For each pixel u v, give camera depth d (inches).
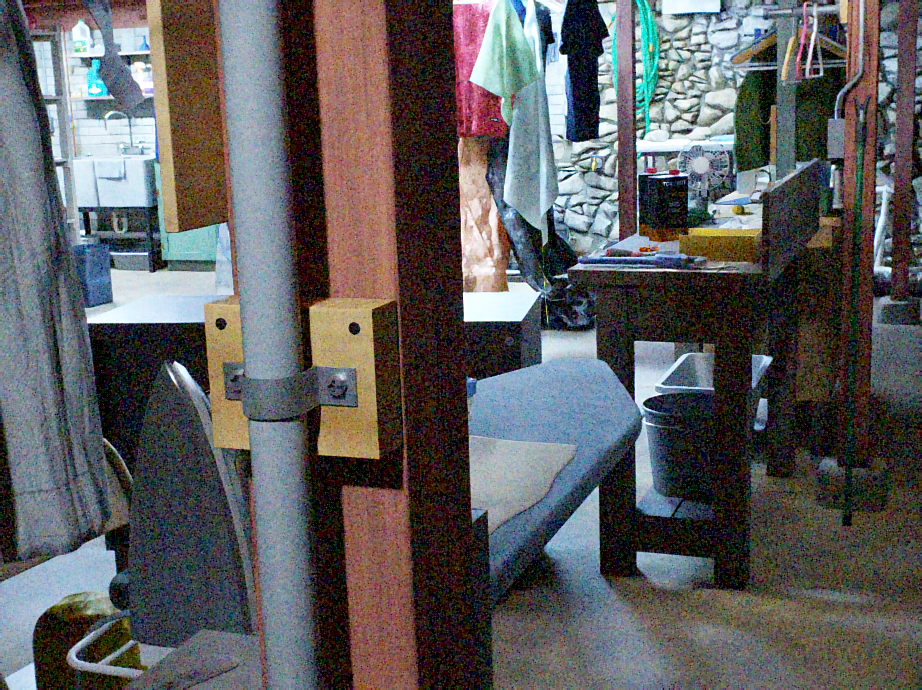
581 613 132.41
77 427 43.51
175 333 138.05
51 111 421.83
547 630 128.65
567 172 365.20
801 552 146.84
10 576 82.13
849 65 152.03
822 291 178.12
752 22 340.08
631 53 283.62
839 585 137.11
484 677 30.42
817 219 169.04
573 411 74.37
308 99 23.76
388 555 25.10
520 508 57.84
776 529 154.46
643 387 226.70
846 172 154.54
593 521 159.58
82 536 43.55
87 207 396.68
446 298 26.22
